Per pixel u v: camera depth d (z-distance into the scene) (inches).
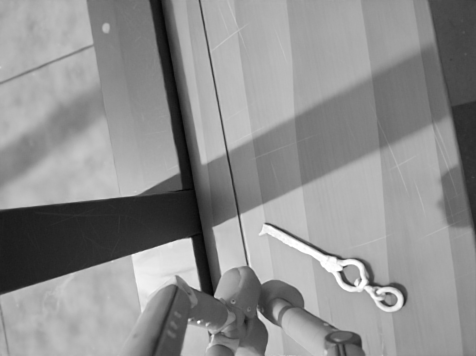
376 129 14.18
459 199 13.31
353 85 14.40
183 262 16.54
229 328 8.22
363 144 14.38
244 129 16.06
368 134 14.29
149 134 16.83
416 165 13.76
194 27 16.65
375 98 14.14
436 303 13.74
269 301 9.07
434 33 13.35
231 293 8.68
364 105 14.29
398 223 14.07
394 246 14.16
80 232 11.07
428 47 13.42
